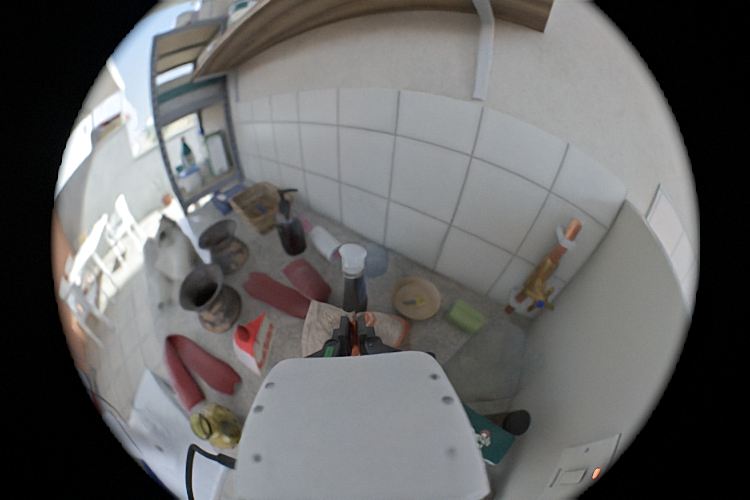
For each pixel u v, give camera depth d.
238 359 0.297
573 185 0.209
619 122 0.092
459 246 0.417
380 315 0.256
